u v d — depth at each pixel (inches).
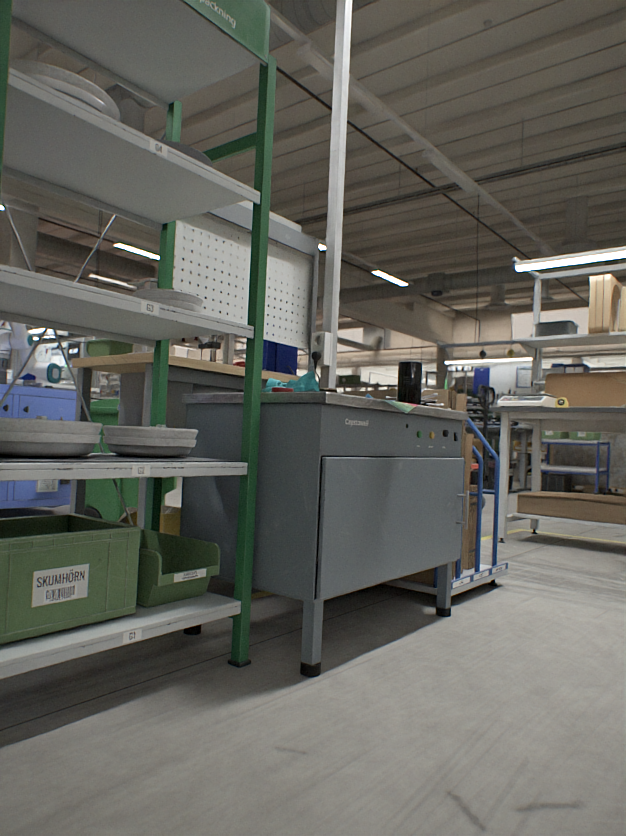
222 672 64.86
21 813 39.77
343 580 67.20
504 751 50.71
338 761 47.96
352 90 231.46
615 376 164.84
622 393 163.12
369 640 77.43
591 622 90.07
